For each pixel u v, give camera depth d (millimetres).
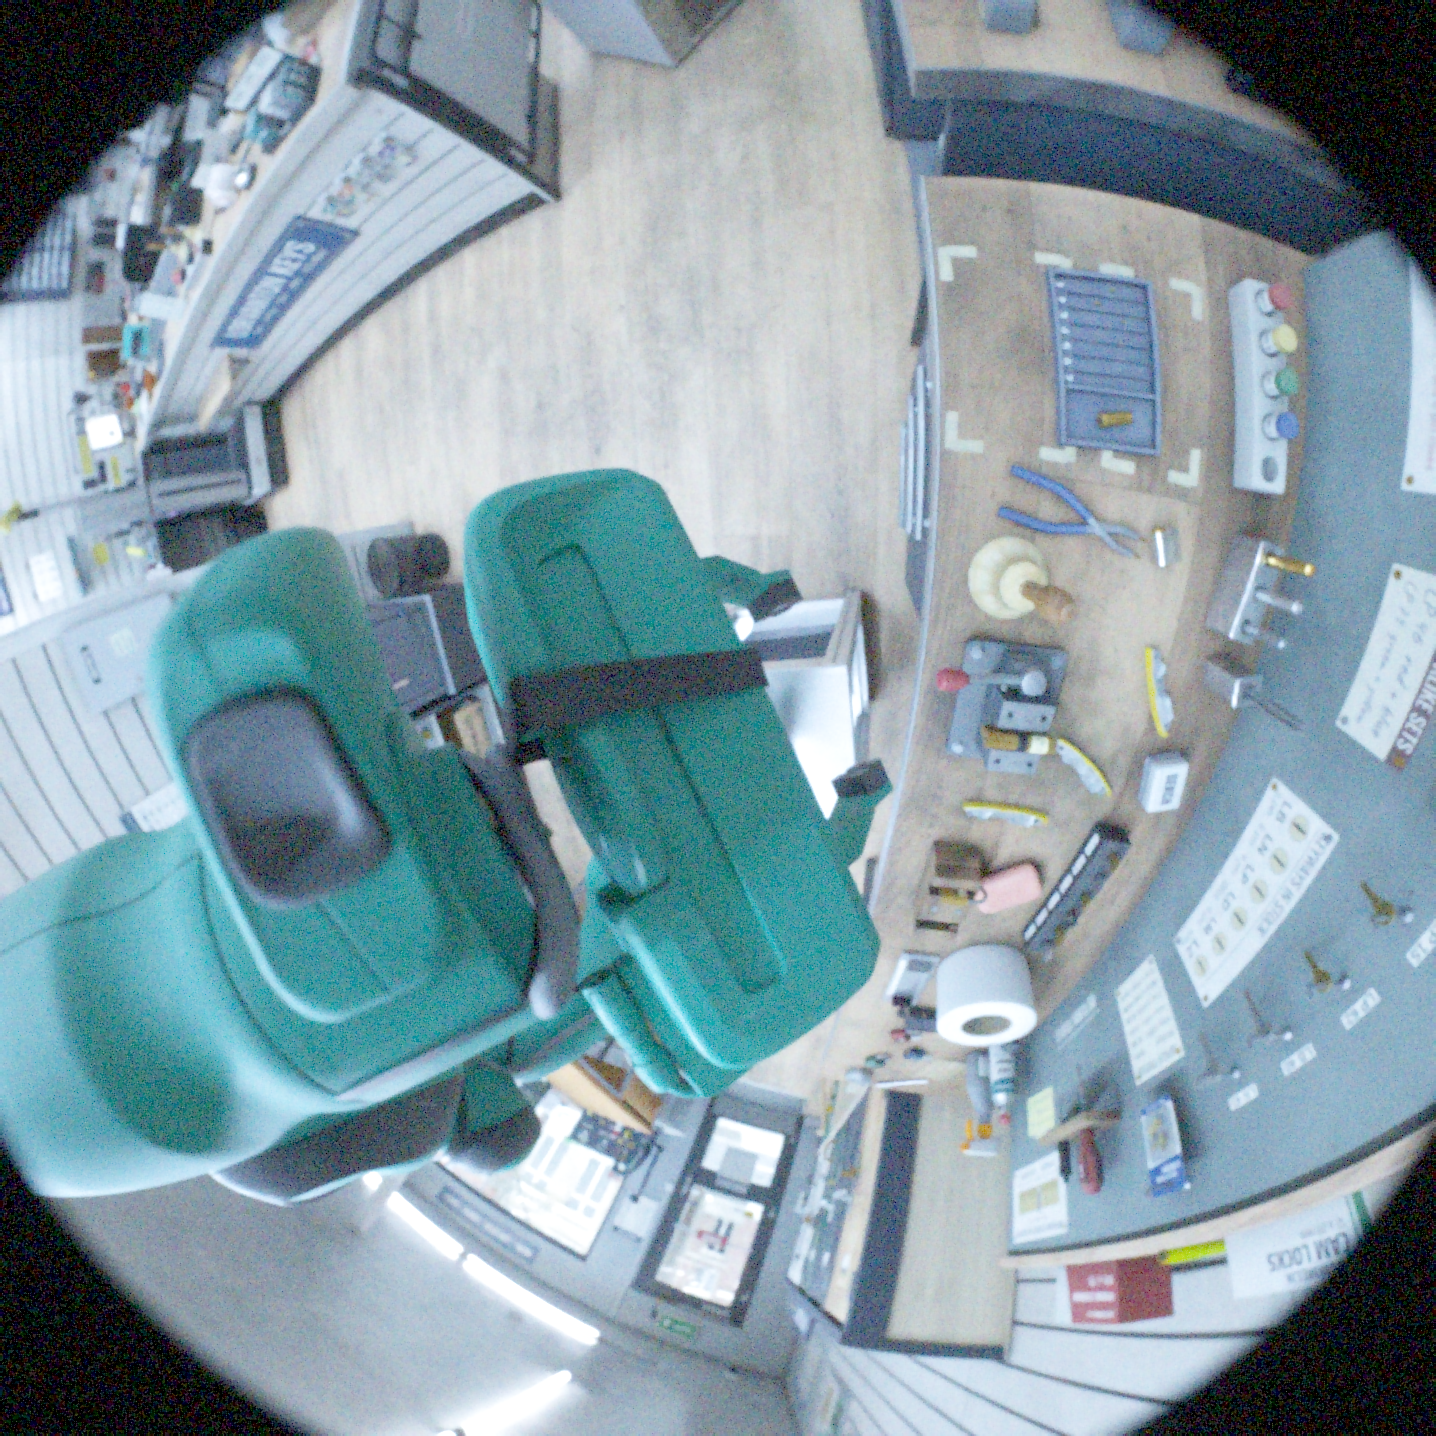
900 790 506
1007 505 335
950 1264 484
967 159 234
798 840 129
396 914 53
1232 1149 139
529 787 2156
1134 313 202
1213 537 259
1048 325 245
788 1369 1194
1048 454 299
